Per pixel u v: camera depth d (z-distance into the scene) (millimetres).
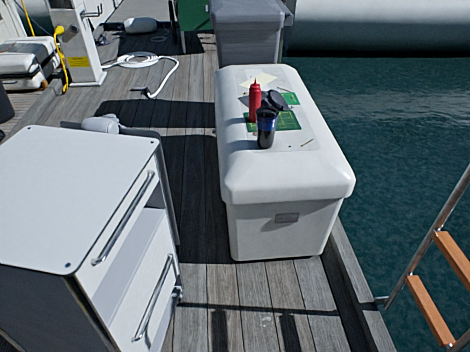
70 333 838
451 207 944
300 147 1325
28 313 800
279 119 1488
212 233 1772
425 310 1066
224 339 1344
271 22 2028
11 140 914
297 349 1315
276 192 1256
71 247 633
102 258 683
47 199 734
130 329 925
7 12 3455
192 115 2736
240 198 1260
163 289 1170
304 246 1560
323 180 1254
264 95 1659
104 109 2815
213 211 1896
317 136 1390
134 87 3146
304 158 1278
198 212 1890
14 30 3564
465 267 903
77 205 720
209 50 3927
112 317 807
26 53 2966
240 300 1476
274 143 1346
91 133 942
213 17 1981
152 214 1064
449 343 988
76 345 894
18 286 701
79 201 730
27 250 627
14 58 2877
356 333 1364
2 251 625
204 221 1838
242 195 1250
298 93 1704
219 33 2060
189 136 2493
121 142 907
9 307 798
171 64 3589
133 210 792
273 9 2015
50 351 982
